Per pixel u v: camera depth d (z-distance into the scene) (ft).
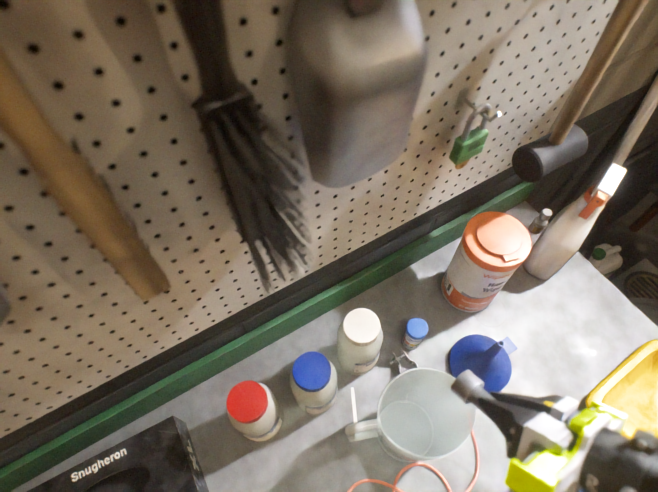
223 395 2.545
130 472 2.244
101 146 1.050
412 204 2.232
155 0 0.870
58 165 0.827
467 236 2.322
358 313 2.236
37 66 0.849
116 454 2.193
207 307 1.917
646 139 3.986
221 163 1.087
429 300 2.841
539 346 2.679
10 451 2.098
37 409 1.809
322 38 1.016
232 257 1.722
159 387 2.330
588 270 2.942
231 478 2.326
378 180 1.869
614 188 2.189
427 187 2.174
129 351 1.848
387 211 2.141
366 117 1.154
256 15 1.007
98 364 1.795
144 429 2.454
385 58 1.050
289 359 2.651
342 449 2.394
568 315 2.780
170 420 2.273
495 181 2.788
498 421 1.379
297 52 1.068
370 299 2.848
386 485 2.282
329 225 1.940
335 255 2.207
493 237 2.293
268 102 1.223
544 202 3.782
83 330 1.566
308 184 1.622
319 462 2.362
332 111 1.108
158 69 0.981
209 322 2.034
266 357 2.658
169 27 0.924
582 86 1.783
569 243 2.546
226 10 0.961
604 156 3.558
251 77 1.129
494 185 2.833
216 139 0.951
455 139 1.761
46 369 1.628
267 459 2.371
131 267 1.120
